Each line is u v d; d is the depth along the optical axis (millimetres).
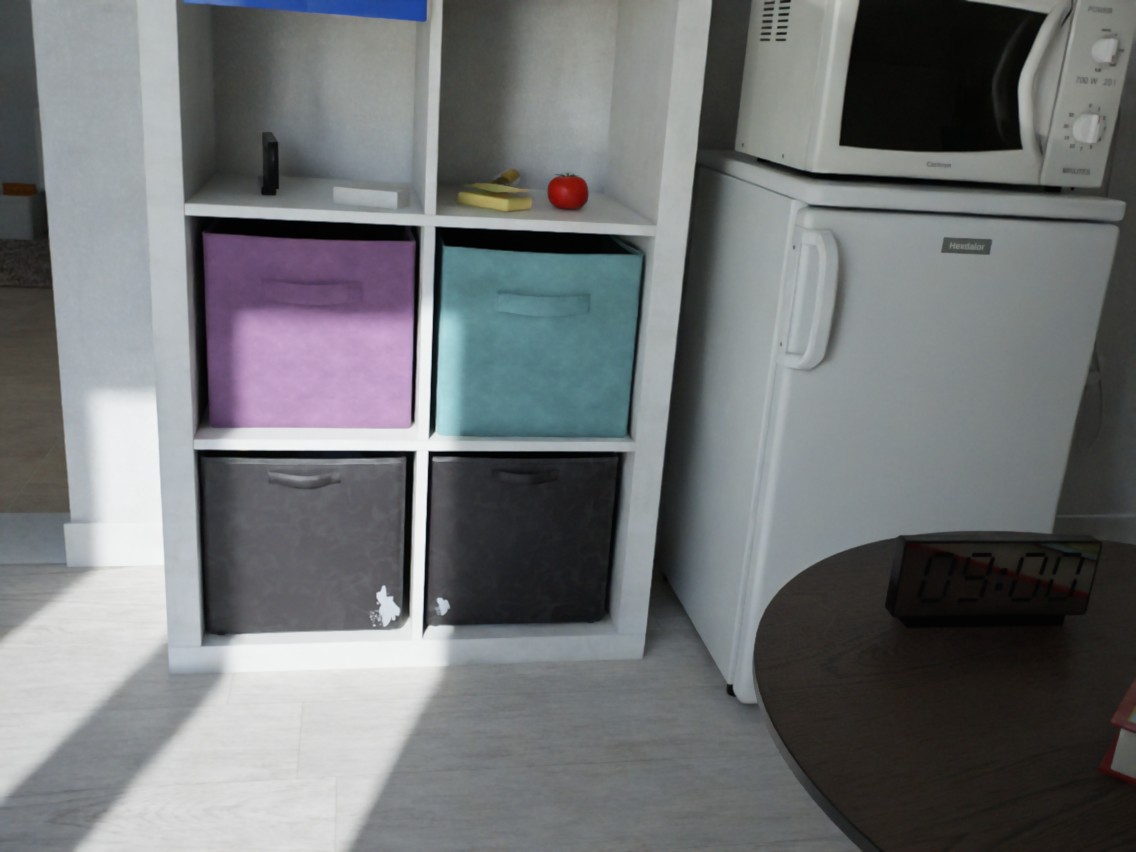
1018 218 1606
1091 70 1571
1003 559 925
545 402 1766
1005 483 1725
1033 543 924
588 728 1721
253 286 1656
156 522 2106
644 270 1754
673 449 2144
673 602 2144
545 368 1748
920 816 697
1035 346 1656
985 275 1602
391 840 1447
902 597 921
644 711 1777
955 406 1664
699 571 1977
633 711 1775
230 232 1915
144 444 2061
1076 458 2452
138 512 2101
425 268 1644
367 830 1462
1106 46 1546
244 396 1707
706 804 1565
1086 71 1570
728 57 2028
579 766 1627
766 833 1514
